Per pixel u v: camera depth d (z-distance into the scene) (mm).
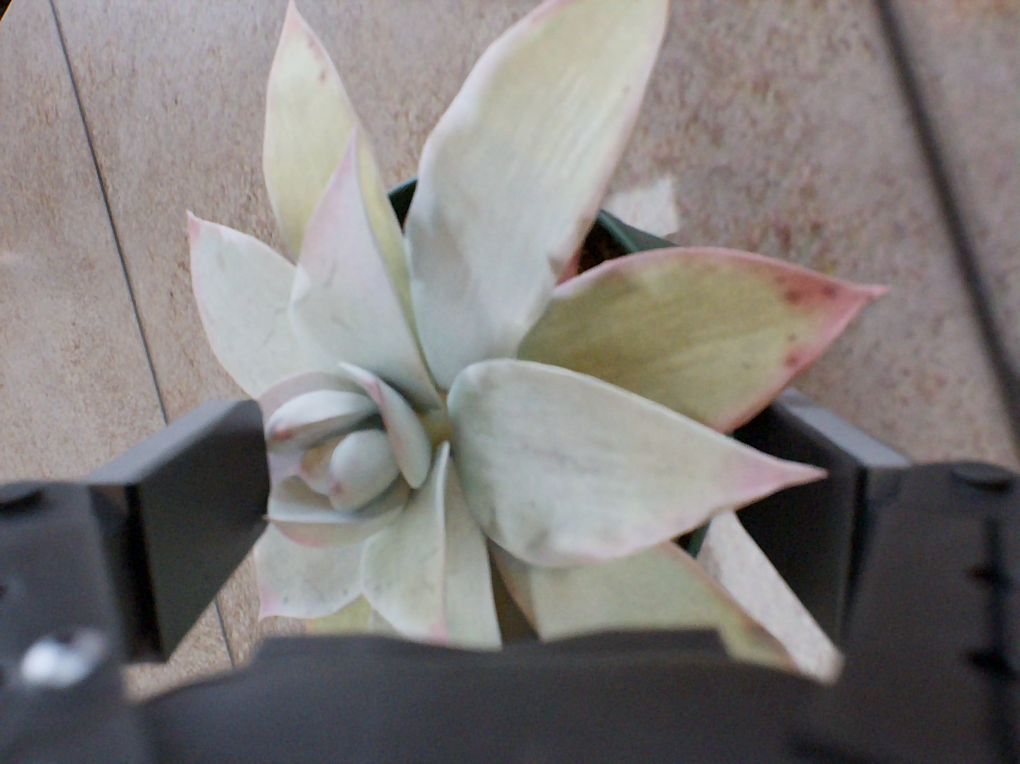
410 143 256
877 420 175
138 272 392
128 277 400
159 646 76
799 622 195
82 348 451
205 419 94
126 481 72
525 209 98
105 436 450
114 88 379
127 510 73
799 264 181
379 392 94
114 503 72
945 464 68
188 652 423
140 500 72
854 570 74
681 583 96
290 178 137
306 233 109
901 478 71
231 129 320
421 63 247
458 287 111
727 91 186
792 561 87
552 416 93
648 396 104
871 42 164
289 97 136
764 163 183
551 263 95
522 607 116
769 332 94
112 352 426
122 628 71
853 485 72
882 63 164
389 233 124
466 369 106
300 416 106
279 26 290
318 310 114
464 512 122
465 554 119
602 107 90
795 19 173
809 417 88
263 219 316
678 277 98
